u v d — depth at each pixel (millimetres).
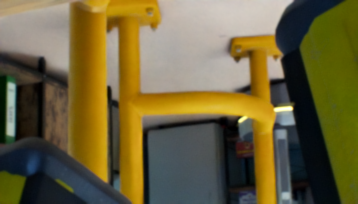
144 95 2552
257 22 2859
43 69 3170
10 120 3015
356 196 59
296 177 4810
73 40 1513
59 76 3520
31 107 3155
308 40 74
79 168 99
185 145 4603
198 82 3735
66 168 97
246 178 4891
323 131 67
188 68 3470
